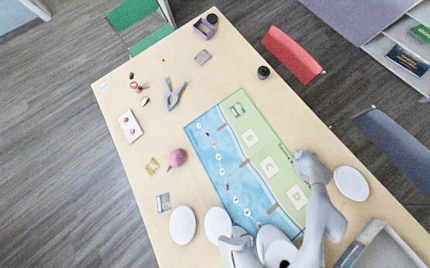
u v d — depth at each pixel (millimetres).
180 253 990
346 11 1872
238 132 1171
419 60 1859
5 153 1977
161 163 1144
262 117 1194
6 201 1816
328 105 1882
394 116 1811
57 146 1951
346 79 1967
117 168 1820
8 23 2405
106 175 1807
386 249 949
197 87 1307
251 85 1281
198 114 1235
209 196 1063
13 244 1694
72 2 2717
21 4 2337
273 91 1254
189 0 2552
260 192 1051
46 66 2331
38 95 2189
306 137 1136
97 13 2598
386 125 1146
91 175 1820
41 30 2560
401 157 1151
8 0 2245
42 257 1641
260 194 1047
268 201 1034
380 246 953
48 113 2094
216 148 1147
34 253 1656
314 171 889
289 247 796
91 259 1601
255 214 1018
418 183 1134
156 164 1143
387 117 1128
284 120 1180
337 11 1946
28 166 1907
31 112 2117
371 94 1896
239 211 1028
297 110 1197
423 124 1775
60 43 2449
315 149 1110
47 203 1773
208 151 1145
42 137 2000
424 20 1508
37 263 1631
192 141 1173
